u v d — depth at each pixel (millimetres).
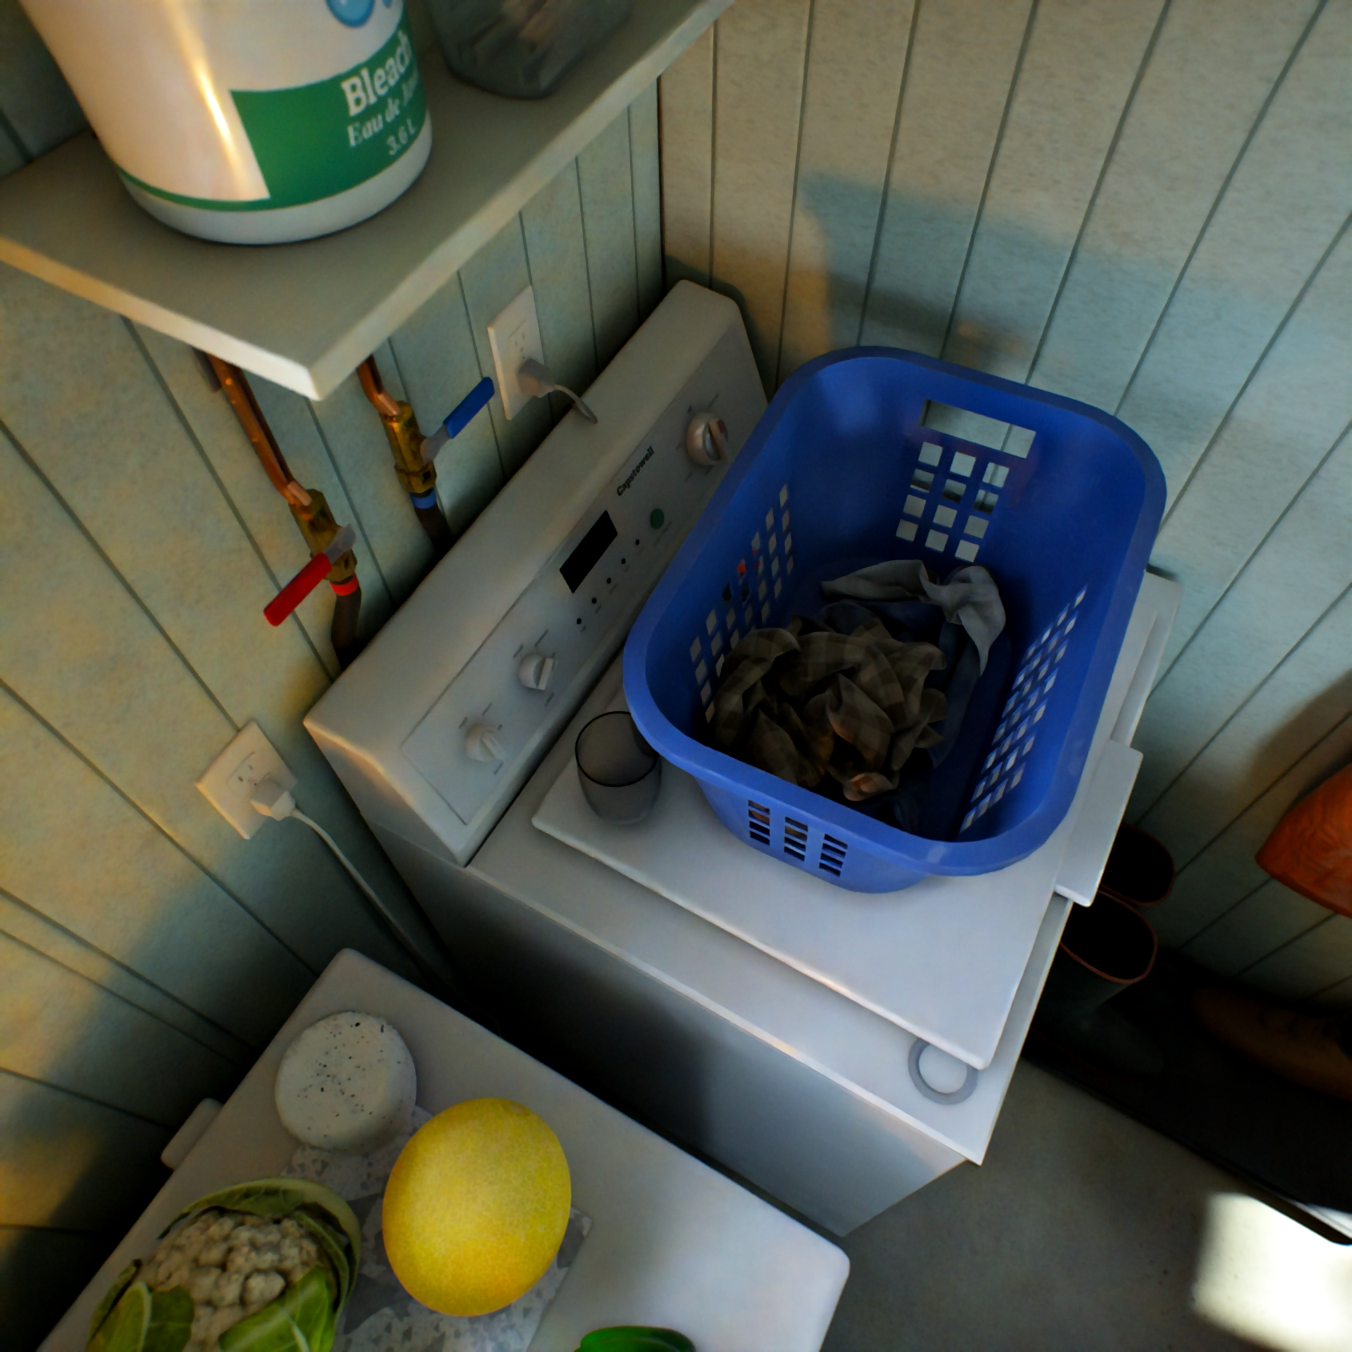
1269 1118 1692
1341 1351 1545
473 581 954
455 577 955
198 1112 940
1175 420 1035
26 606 633
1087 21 818
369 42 458
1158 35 804
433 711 899
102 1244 1014
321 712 876
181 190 474
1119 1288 1570
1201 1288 1573
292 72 439
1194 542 1134
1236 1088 1715
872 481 1084
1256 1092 1713
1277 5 763
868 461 1068
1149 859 1582
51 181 526
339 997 968
